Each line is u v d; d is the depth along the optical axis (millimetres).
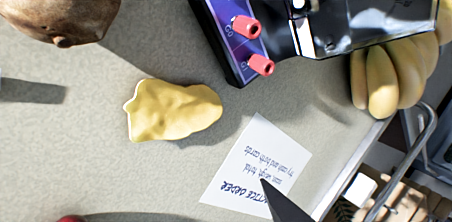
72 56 144
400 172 407
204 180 244
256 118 253
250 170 279
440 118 3759
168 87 179
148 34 164
